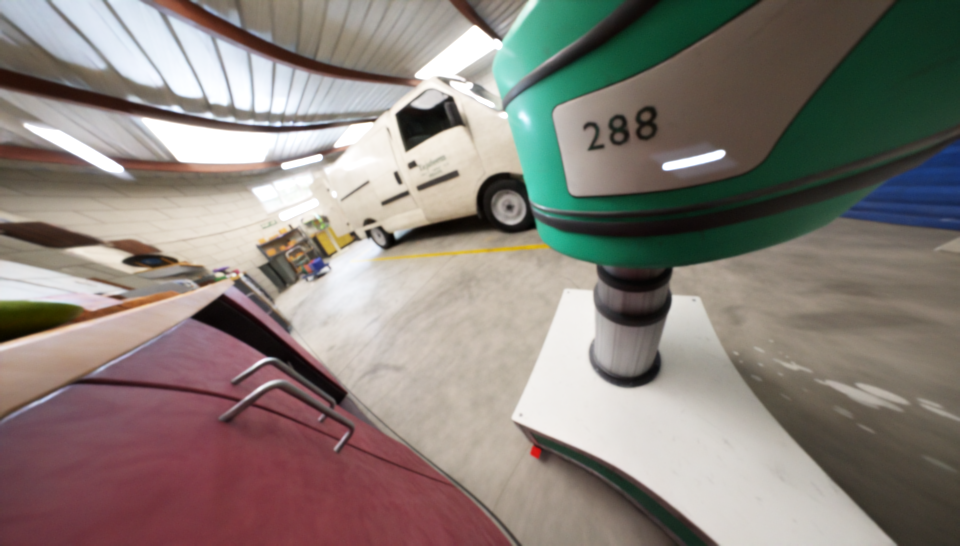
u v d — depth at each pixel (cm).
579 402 43.5
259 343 65.4
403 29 249.2
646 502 34.8
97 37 197.4
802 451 28.7
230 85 239.1
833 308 64.5
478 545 28.0
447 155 209.5
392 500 21.9
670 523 33.4
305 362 79.2
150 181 374.8
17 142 291.0
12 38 202.3
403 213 297.5
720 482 27.5
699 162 12.1
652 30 10.0
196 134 295.6
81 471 11.6
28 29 195.2
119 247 341.6
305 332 195.6
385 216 323.3
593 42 11.3
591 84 12.9
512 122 23.2
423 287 194.7
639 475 29.3
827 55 9.4
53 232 248.7
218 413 16.8
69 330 16.3
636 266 19.1
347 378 116.4
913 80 10.2
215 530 11.4
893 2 9.0
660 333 34.8
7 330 30.7
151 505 11.3
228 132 284.7
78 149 273.3
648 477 28.9
